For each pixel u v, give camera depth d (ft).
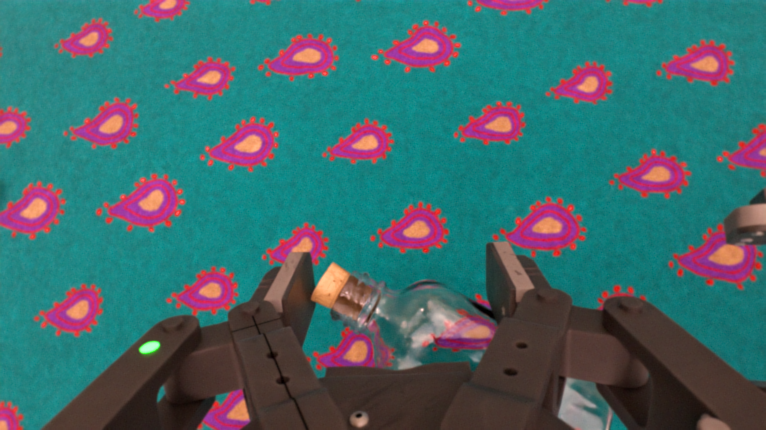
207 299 0.796
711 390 0.281
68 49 0.935
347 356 0.755
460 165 0.812
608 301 0.384
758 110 0.790
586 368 0.383
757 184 0.762
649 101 0.810
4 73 0.935
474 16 0.875
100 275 0.822
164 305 0.800
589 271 0.754
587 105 0.817
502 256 0.487
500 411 0.243
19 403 0.783
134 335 0.792
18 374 0.794
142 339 0.376
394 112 0.845
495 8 0.876
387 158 0.826
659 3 0.850
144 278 0.814
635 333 0.340
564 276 0.755
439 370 0.325
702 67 0.815
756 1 0.835
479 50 0.859
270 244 0.809
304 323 0.496
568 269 0.757
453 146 0.821
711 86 0.806
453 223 0.790
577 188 0.786
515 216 0.784
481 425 0.235
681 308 0.729
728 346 0.712
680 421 0.294
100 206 0.852
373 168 0.824
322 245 0.800
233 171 0.845
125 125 0.885
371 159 0.828
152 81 0.902
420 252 0.784
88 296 0.815
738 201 0.759
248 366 0.306
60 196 0.863
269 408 0.258
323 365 0.755
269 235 0.812
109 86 0.908
